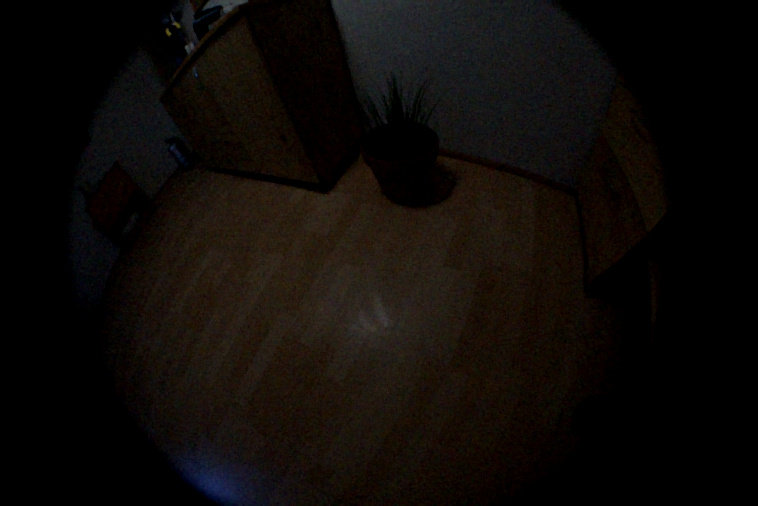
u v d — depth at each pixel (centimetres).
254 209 102.9
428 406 44.6
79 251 73.1
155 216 146.6
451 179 86.8
